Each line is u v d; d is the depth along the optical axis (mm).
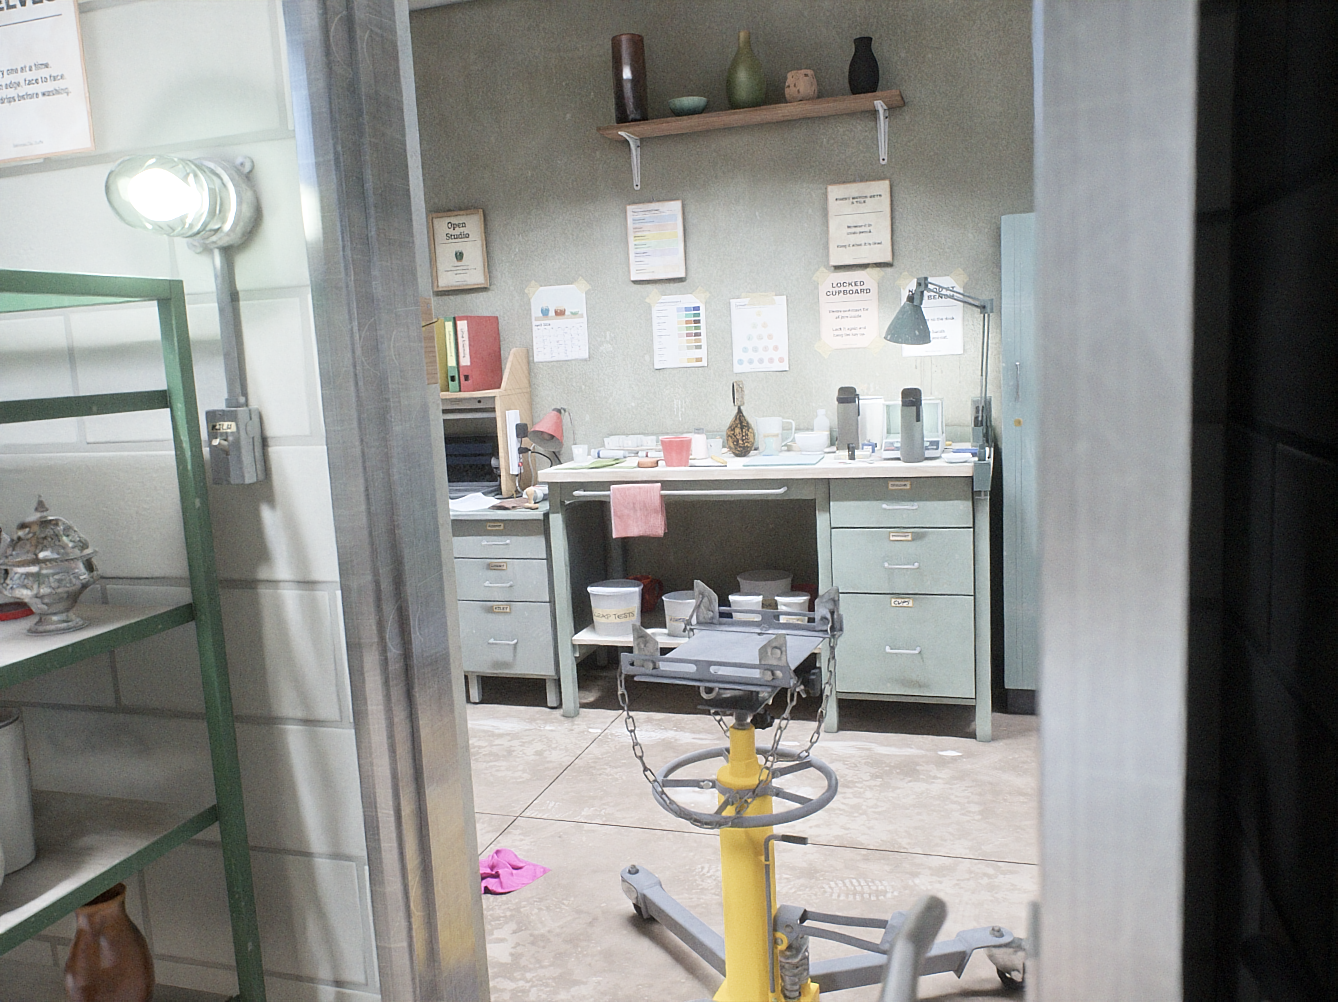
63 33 1420
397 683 1463
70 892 1211
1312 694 791
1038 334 305
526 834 2907
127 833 1375
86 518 1567
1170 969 319
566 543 3758
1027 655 3531
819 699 3868
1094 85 290
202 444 1486
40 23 1429
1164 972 320
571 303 4255
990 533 3847
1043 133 296
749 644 1956
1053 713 319
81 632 1295
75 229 1494
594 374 4272
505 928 2435
